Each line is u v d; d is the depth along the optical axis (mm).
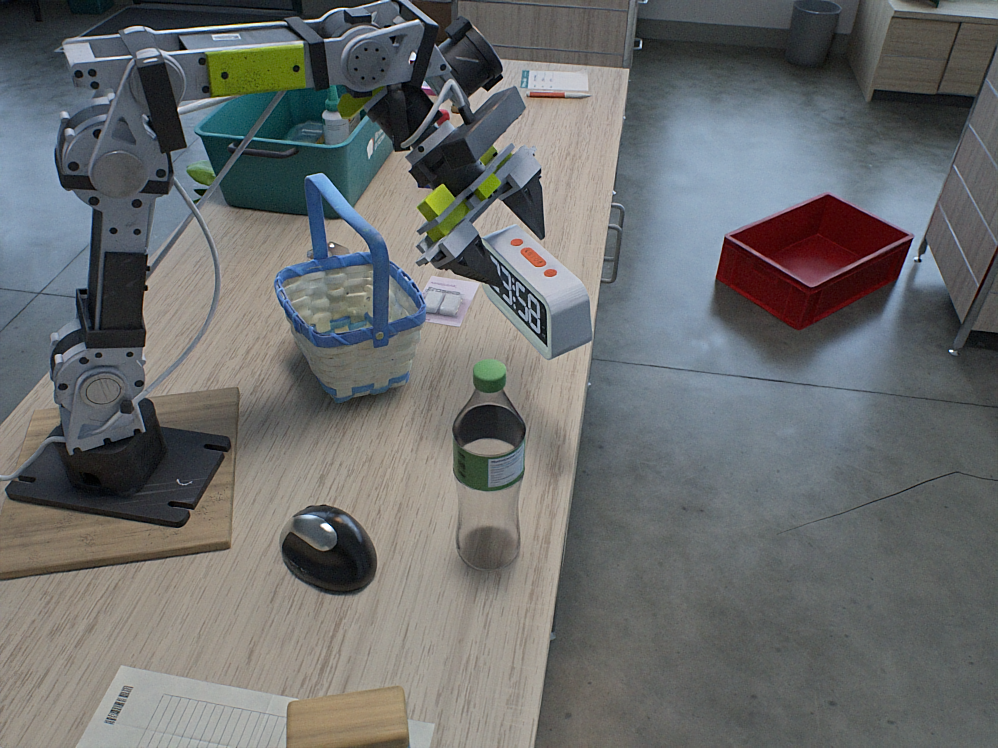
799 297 2670
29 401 1031
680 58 4597
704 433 2346
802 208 3007
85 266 2963
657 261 3019
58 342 817
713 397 2462
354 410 1025
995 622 1881
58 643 776
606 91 1800
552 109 1724
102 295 760
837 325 2737
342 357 965
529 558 858
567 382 1069
